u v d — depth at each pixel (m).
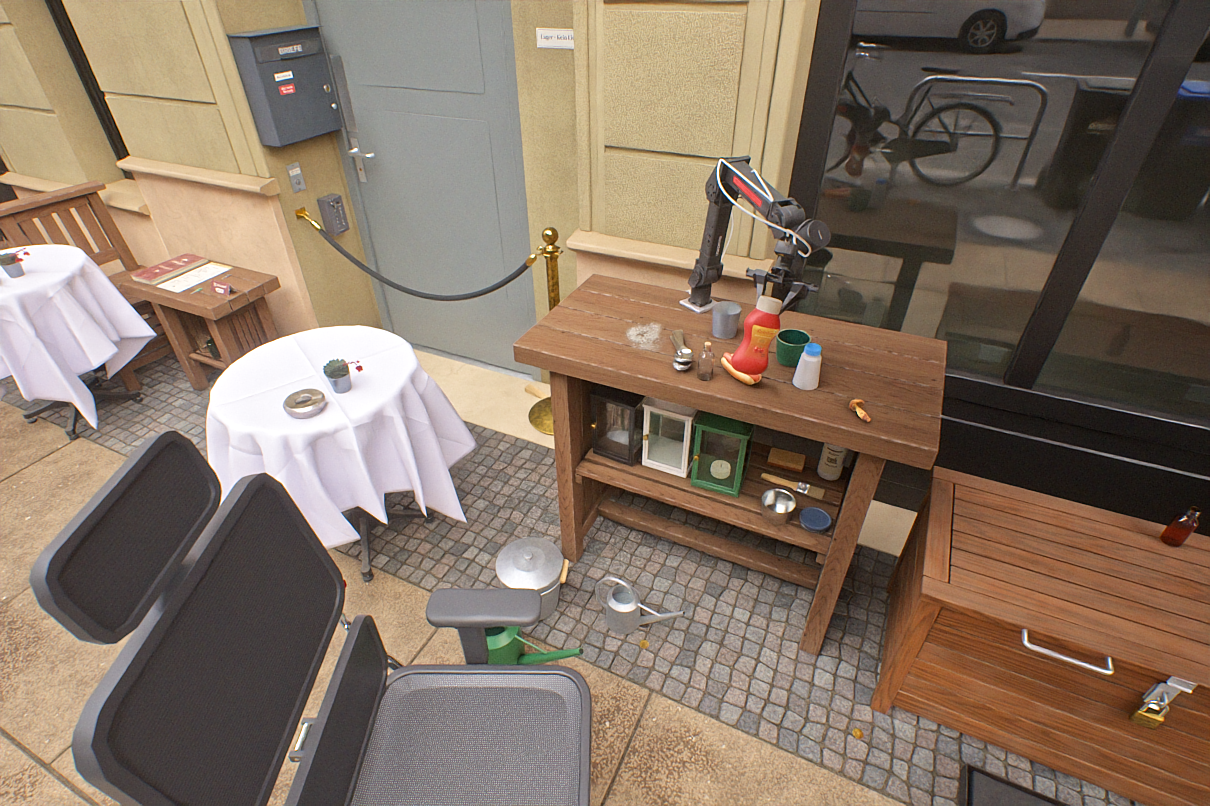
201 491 0.948
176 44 2.551
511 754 1.327
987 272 3.282
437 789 1.275
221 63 2.511
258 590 1.039
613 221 2.107
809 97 1.846
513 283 3.005
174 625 0.864
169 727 0.833
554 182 2.580
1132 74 2.632
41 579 0.696
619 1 1.737
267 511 1.090
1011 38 2.740
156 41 2.591
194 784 0.859
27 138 3.418
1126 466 2.017
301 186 2.898
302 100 2.666
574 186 2.549
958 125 2.994
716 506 1.901
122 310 2.918
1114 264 3.020
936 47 2.871
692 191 1.930
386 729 1.374
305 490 1.893
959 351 2.950
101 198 3.309
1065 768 1.640
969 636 1.542
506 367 3.345
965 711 1.689
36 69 3.077
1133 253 2.963
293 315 3.172
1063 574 1.544
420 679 1.460
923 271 3.419
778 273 1.471
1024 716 1.605
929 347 1.718
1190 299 2.962
